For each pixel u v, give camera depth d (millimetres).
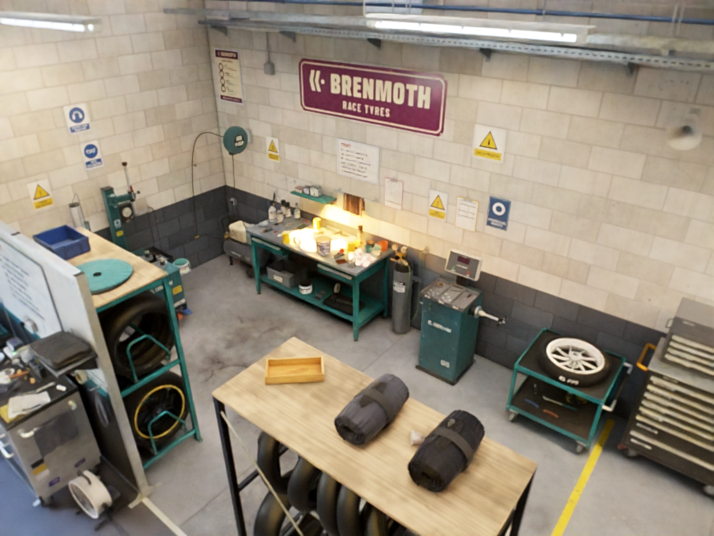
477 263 4843
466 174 4806
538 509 3937
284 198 6523
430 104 4745
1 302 4452
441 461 2097
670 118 3623
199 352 5580
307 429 2447
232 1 5778
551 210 4431
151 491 4064
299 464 2648
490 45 4019
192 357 5507
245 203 7063
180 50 6030
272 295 6570
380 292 6109
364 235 5918
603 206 4148
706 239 3773
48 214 5409
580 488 4097
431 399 4972
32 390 3744
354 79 5156
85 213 5724
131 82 5683
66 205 5532
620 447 4307
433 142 4895
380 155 5336
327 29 4904
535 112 4195
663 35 3458
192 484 4130
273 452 2771
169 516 3880
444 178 4969
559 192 4328
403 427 2458
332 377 2763
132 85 5702
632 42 3122
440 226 5214
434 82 4638
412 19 3500
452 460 2115
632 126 3794
